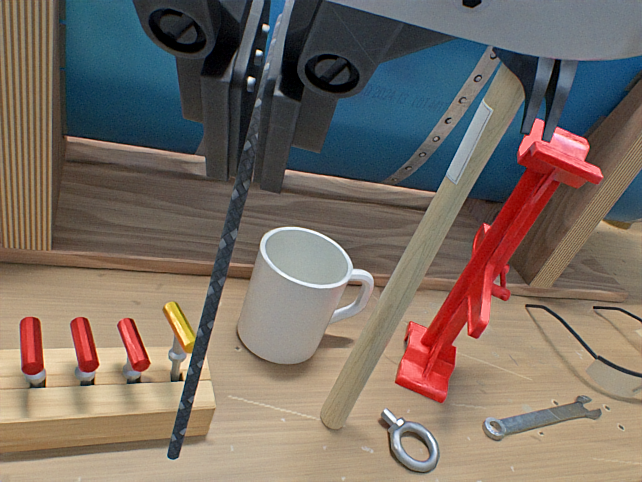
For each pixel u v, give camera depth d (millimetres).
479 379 556
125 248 505
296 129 115
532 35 57
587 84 571
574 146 417
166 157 655
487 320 404
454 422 498
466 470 459
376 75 508
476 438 491
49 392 349
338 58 87
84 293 471
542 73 238
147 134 538
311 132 115
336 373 496
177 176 630
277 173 119
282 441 421
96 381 366
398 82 520
